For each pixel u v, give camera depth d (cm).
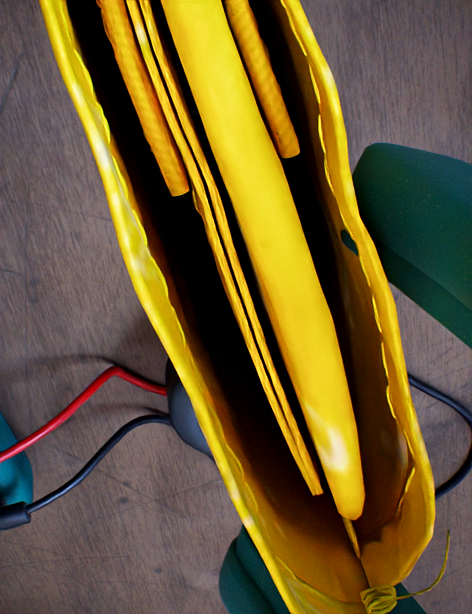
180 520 55.6
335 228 13.6
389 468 14.0
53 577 57.8
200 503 54.9
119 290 45.7
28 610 59.6
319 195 15.4
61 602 59.3
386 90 40.8
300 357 11.1
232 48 10.2
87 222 43.4
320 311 10.9
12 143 40.8
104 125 10.2
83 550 56.5
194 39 10.1
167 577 58.6
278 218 10.5
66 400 49.5
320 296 10.9
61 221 43.2
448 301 11.0
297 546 13.2
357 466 12.0
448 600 62.8
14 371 48.1
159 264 12.7
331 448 11.8
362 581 13.1
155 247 12.8
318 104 11.5
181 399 43.6
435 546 59.2
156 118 11.3
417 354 49.7
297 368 11.3
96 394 49.4
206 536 56.6
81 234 43.7
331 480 12.1
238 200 10.5
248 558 13.7
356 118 41.5
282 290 10.8
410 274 11.6
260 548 10.9
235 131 10.3
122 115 14.6
